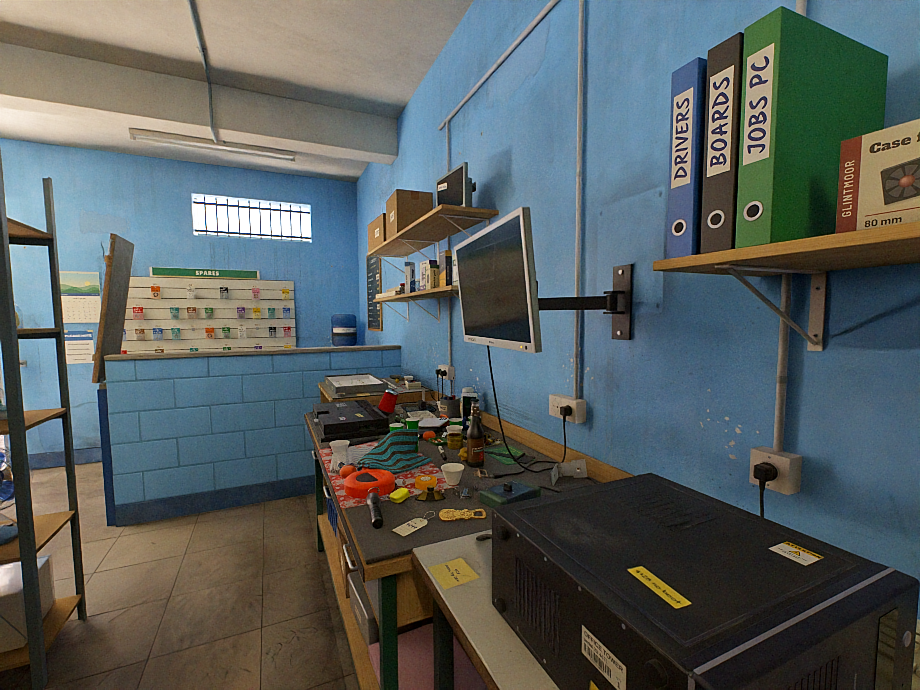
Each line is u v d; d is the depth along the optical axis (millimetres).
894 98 700
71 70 2433
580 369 1435
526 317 905
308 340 4630
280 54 2432
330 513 2218
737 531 634
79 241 3767
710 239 671
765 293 893
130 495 2703
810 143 614
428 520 1078
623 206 1236
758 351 910
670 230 737
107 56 2439
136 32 2237
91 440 3897
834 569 537
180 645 1703
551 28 1505
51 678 1551
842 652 441
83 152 3737
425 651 1282
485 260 1094
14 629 1513
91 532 2616
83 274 3790
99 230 3819
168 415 2761
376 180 3894
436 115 2514
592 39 1324
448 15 2129
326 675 1555
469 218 1945
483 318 1168
